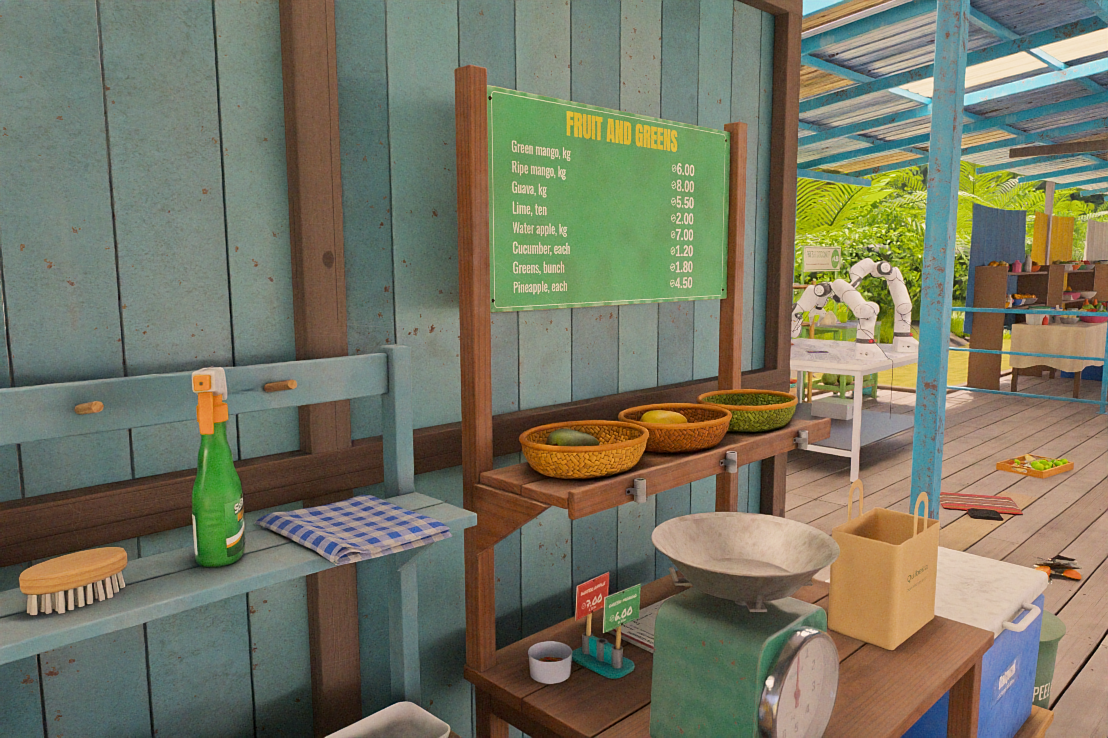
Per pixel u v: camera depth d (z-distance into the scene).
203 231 1.137
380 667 1.417
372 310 1.340
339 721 1.316
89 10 1.014
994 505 4.760
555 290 1.409
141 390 0.944
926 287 2.836
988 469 5.659
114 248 1.070
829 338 15.368
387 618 1.418
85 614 0.789
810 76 5.433
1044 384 9.531
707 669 1.059
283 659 1.284
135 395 0.939
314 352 1.225
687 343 1.965
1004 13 4.543
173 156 1.100
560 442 1.301
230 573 0.892
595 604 1.384
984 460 5.913
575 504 1.143
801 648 1.030
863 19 4.227
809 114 6.483
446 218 1.428
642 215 1.555
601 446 1.217
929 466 2.888
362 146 1.299
